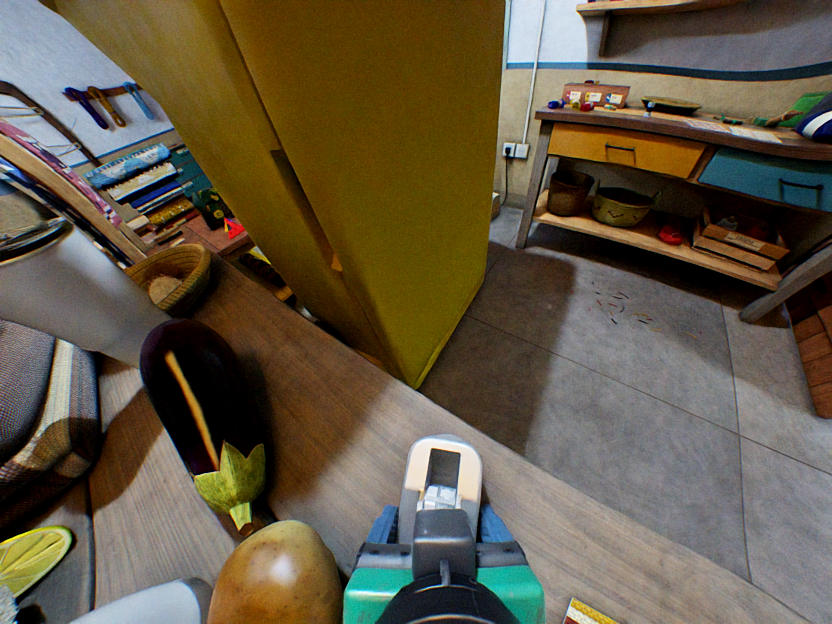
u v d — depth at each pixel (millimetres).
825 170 567
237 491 158
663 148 797
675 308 1113
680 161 790
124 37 286
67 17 324
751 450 669
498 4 495
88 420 214
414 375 872
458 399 933
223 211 1017
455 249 807
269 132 276
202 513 177
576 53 1070
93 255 174
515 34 1145
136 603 105
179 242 1013
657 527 593
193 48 242
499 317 1186
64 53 1870
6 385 176
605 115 837
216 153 407
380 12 269
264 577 106
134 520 171
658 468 695
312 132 267
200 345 199
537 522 163
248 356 290
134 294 211
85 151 2159
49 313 149
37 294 140
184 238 1038
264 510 182
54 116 1935
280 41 198
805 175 594
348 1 230
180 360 182
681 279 1240
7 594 128
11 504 163
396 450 207
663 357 951
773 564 489
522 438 816
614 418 820
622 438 773
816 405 699
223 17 183
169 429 165
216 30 195
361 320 619
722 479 635
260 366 279
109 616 96
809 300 899
